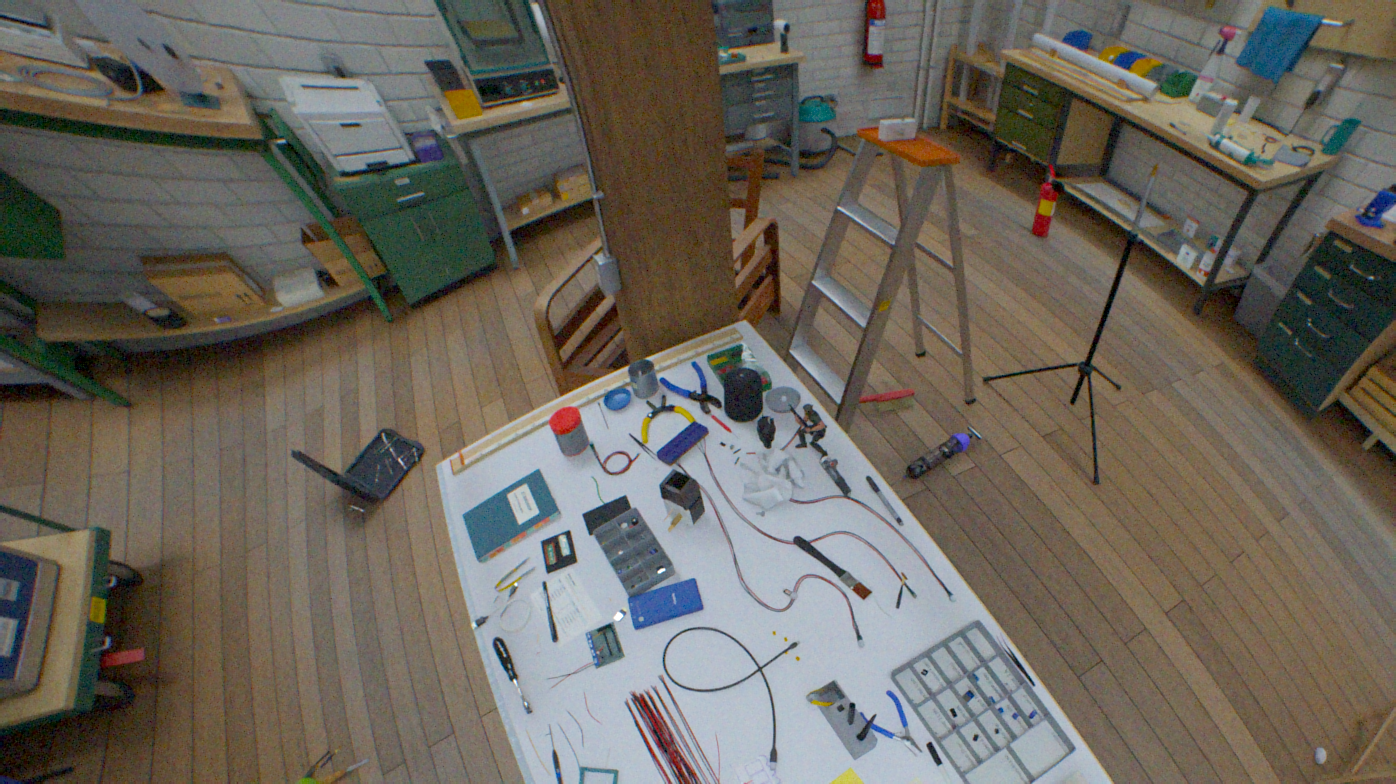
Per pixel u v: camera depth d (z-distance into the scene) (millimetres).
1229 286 2941
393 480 2303
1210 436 2557
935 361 2637
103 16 1952
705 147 1132
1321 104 2403
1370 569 2291
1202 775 1865
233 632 1960
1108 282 3087
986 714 1148
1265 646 2083
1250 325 3016
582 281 2930
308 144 2462
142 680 1854
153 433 2450
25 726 1613
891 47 3438
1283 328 2526
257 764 1728
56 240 2227
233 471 2355
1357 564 2297
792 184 3464
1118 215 3159
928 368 2613
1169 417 2585
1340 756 1887
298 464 2378
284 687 1867
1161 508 2337
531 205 2973
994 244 3170
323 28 2294
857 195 1741
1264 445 2576
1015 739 1104
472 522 1292
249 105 2192
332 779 1711
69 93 1974
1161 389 2672
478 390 2548
